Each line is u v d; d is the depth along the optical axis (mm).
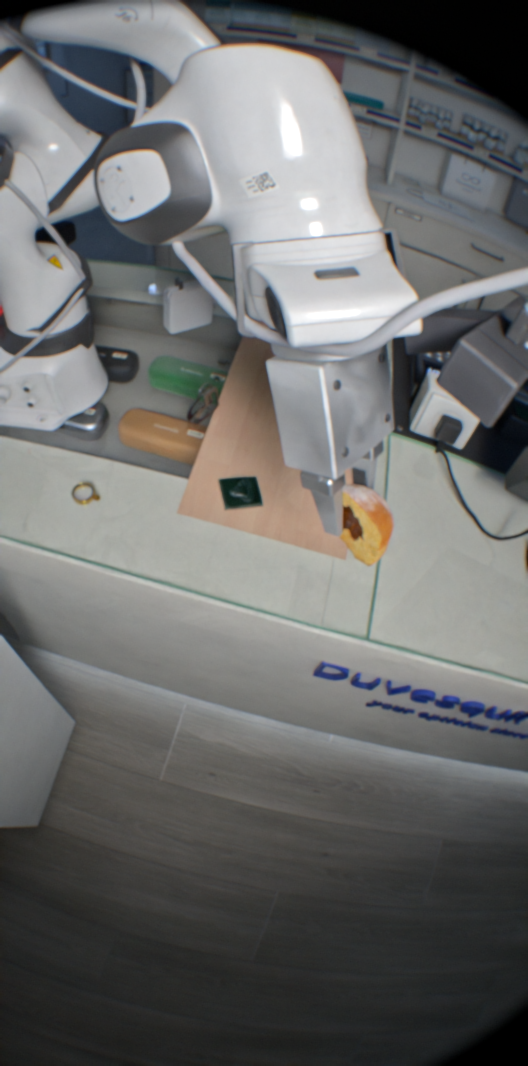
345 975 1055
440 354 761
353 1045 916
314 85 154
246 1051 939
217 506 649
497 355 163
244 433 705
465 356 165
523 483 505
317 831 1281
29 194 418
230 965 1095
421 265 1518
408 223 1385
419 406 685
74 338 622
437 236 1378
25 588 1024
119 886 1213
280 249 218
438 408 655
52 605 1061
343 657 700
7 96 326
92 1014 1009
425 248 1446
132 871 1235
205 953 1116
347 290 195
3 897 1180
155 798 1335
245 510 647
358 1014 978
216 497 656
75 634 1192
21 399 696
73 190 439
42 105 354
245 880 1221
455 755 1221
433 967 1030
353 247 209
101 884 1215
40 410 710
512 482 534
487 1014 889
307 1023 979
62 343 616
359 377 279
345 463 296
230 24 949
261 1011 1013
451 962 1029
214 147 196
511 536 602
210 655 1028
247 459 684
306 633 593
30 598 1069
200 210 231
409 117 1160
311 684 1007
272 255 222
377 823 1282
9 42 274
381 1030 934
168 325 793
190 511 646
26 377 654
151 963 1101
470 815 1267
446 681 669
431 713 968
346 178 190
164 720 1438
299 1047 934
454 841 1233
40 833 1279
